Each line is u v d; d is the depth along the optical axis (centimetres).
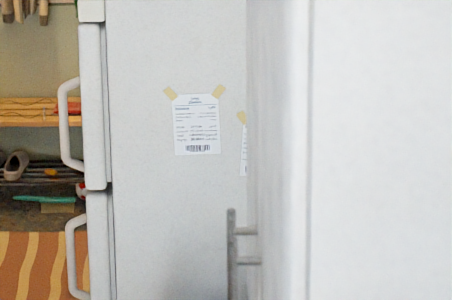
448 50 96.5
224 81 261.6
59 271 480.2
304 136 99.6
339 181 100.5
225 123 264.6
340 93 98.1
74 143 551.3
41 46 537.8
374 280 103.1
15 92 545.3
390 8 95.7
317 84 98.0
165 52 260.3
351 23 96.2
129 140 267.1
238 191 269.4
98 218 273.5
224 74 261.1
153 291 278.4
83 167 273.6
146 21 258.4
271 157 120.1
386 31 96.3
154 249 275.1
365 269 102.8
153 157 268.1
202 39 258.9
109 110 265.7
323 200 101.1
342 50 97.0
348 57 97.1
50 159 554.4
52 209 533.9
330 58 97.2
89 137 267.5
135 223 273.3
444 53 96.6
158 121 265.3
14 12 533.6
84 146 268.6
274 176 115.7
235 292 144.6
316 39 96.8
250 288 177.7
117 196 271.5
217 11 256.8
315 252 102.6
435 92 97.6
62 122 270.5
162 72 261.8
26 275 478.1
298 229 102.2
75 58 538.6
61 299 459.1
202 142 266.2
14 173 525.9
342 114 98.6
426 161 99.5
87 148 268.4
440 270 102.5
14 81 543.6
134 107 264.7
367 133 99.0
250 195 172.2
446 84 97.3
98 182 270.7
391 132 98.9
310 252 102.7
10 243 503.3
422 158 99.4
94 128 266.7
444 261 102.2
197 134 265.7
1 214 530.9
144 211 272.3
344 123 98.9
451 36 96.1
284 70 100.2
